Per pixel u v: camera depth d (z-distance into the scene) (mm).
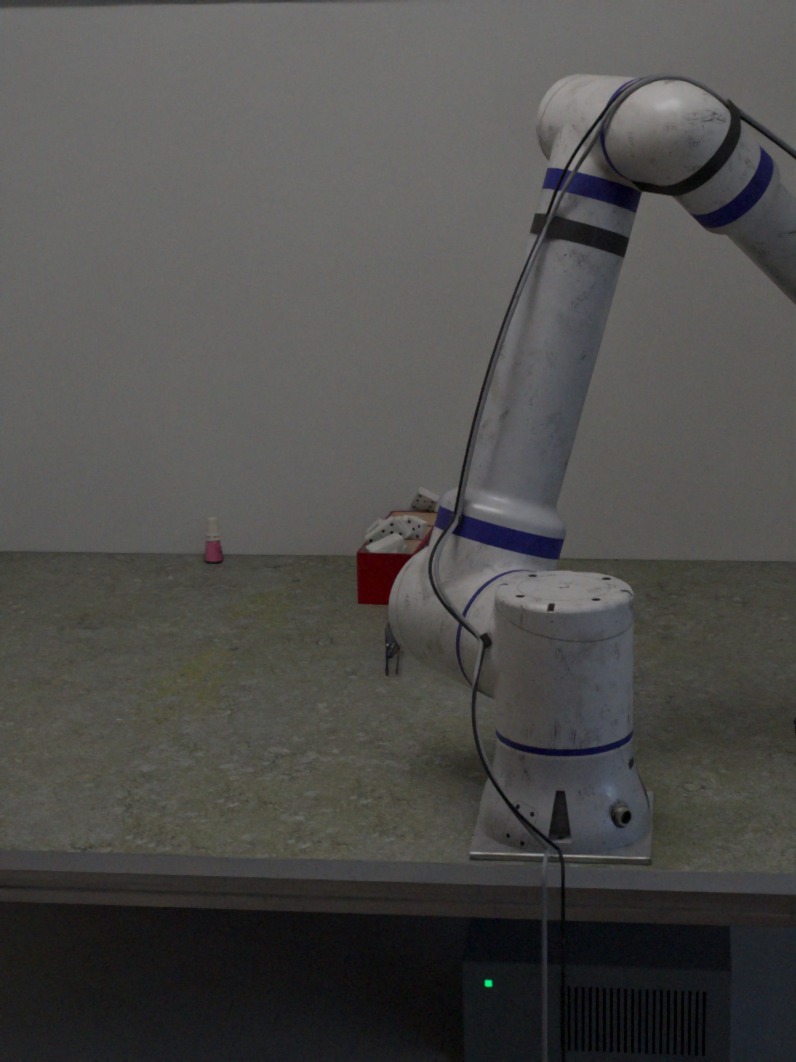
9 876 2555
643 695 3016
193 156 3617
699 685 3052
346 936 3586
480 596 2552
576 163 2574
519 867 2460
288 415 3708
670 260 3561
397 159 3576
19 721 2968
